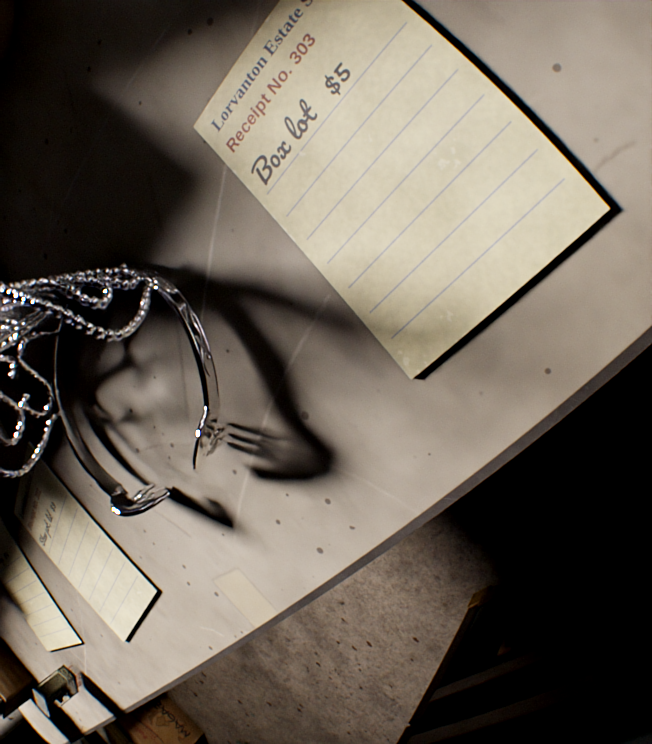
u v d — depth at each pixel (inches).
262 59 7.31
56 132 9.88
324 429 8.77
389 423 8.16
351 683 53.73
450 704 30.17
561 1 5.33
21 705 21.18
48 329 11.71
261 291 8.59
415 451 8.08
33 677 20.12
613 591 27.49
